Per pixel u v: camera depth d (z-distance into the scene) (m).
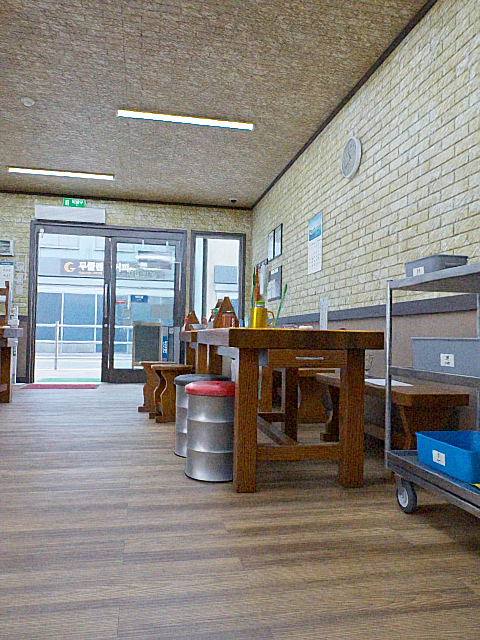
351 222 3.746
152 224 6.975
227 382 2.490
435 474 1.688
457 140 2.496
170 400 3.867
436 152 2.672
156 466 2.554
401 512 1.945
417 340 1.913
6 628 1.132
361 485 2.254
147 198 6.861
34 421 3.779
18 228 6.623
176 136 4.705
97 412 4.273
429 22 2.772
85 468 2.489
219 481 2.288
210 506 1.970
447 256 1.834
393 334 3.078
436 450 1.826
